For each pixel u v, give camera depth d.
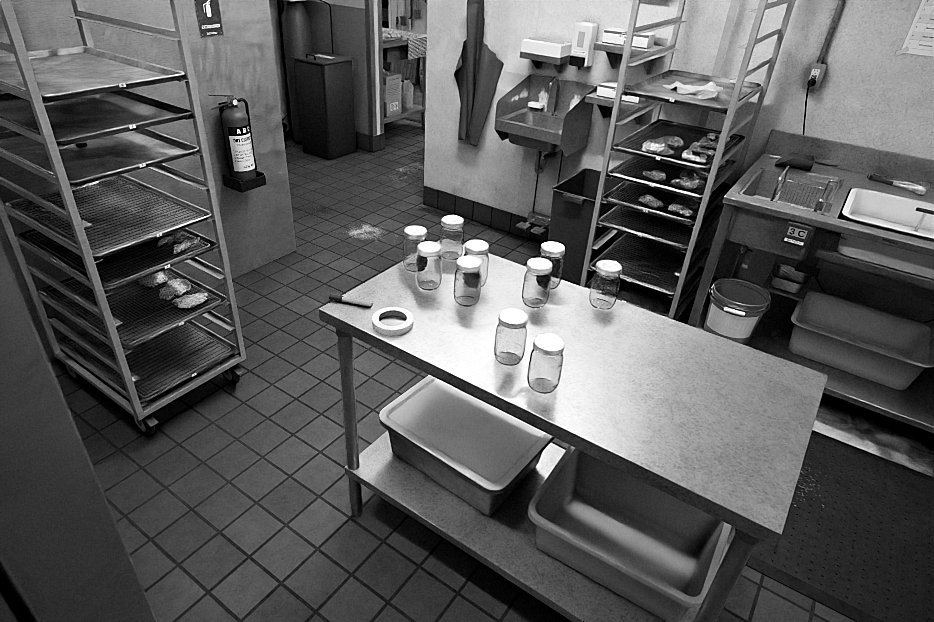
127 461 2.342
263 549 2.045
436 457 1.861
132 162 2.036
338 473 2.339
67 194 1.823
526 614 1.893
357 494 2.101
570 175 3.784
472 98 3.874
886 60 2.647
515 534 1.847
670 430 1.330
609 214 3.092
